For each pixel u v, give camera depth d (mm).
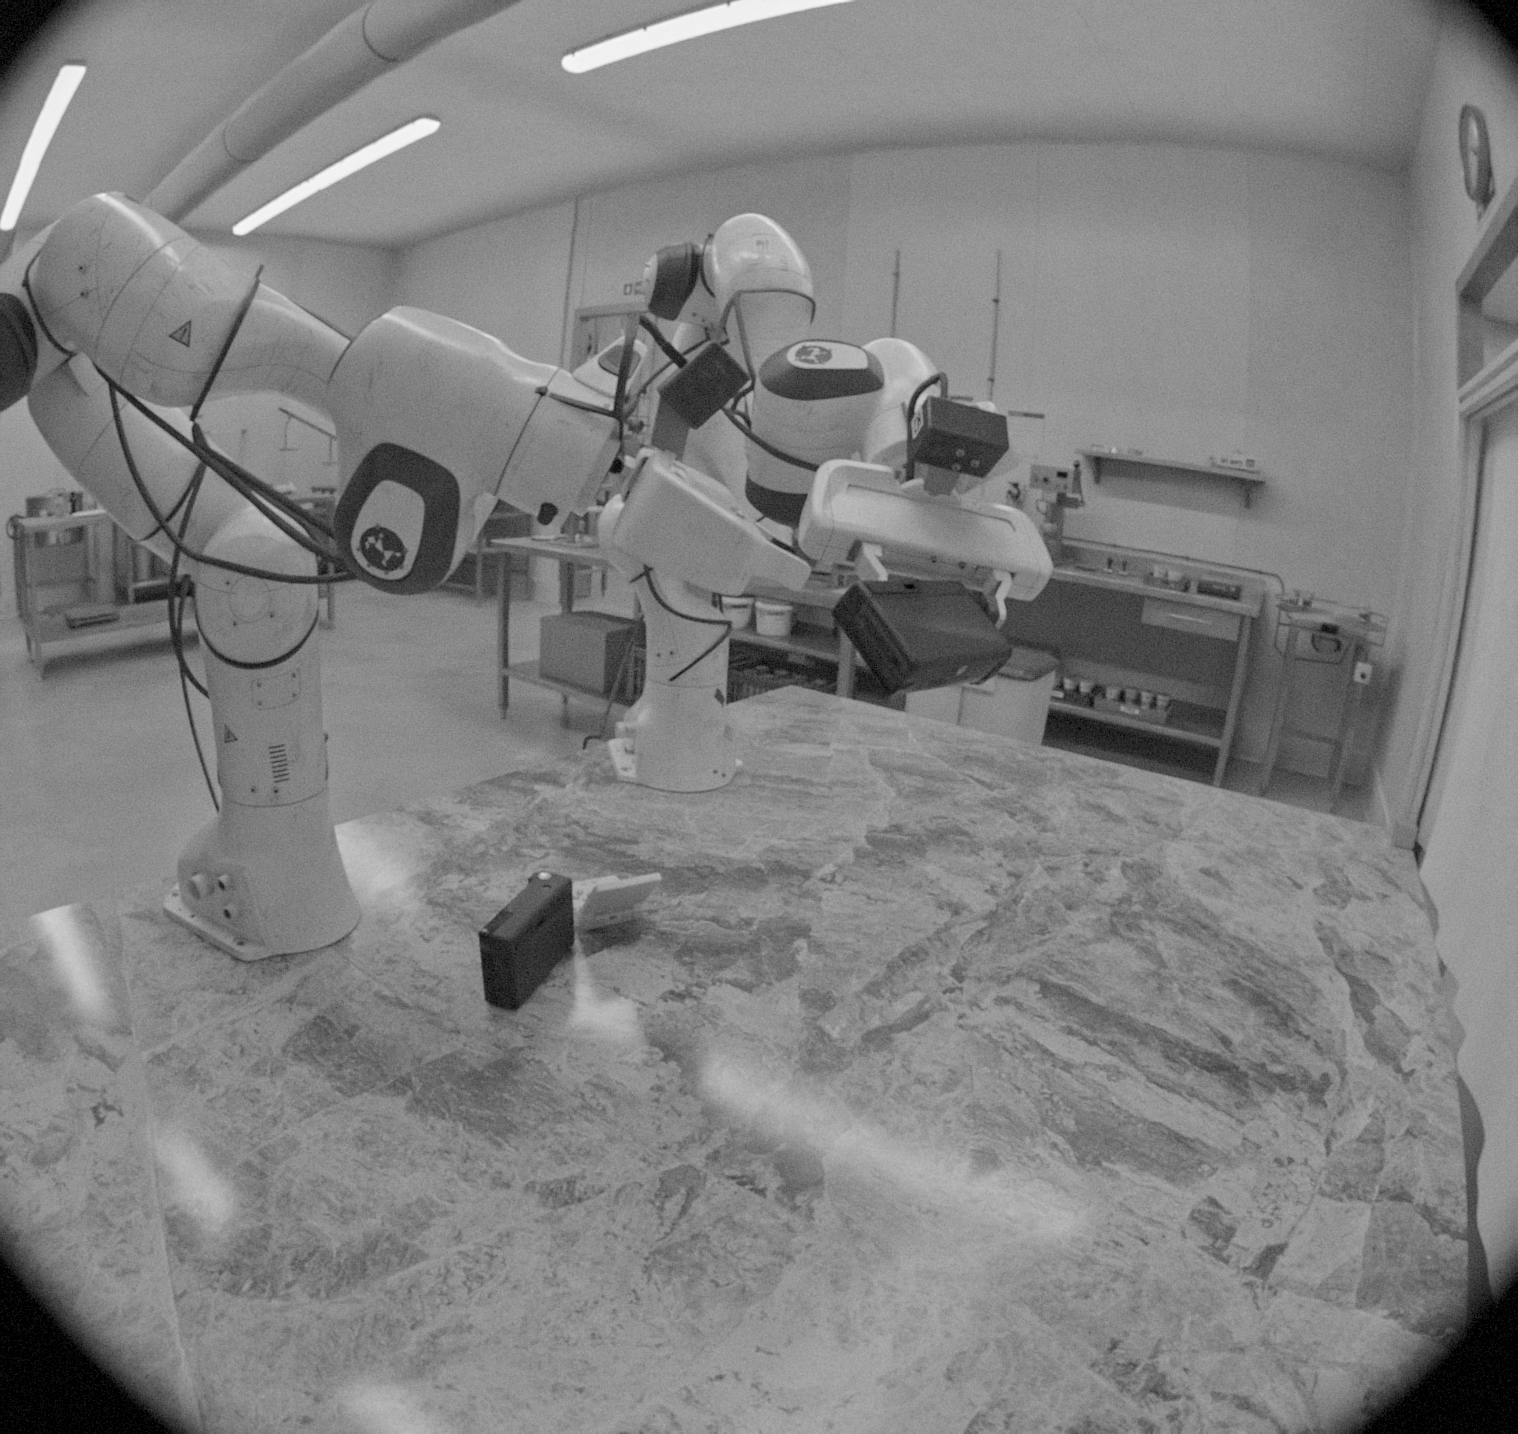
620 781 1191
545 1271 407
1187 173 3639
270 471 6963
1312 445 3588
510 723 3817
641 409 12311
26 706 3194
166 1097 461
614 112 4195
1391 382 3269
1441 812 923
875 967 783
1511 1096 423
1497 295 3990
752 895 908
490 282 6666
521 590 6883
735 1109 578
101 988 552
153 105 2981
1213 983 745
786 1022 691
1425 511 2936
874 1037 675
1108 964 789
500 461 481
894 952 810
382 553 502
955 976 771
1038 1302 396
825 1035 676
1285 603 3598
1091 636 4439
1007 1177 510
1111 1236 444
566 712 4044
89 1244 304
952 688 2657
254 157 3193
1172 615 3495
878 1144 547
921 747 1431
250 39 2607
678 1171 509
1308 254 3377
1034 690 2558
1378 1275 349
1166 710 3892
